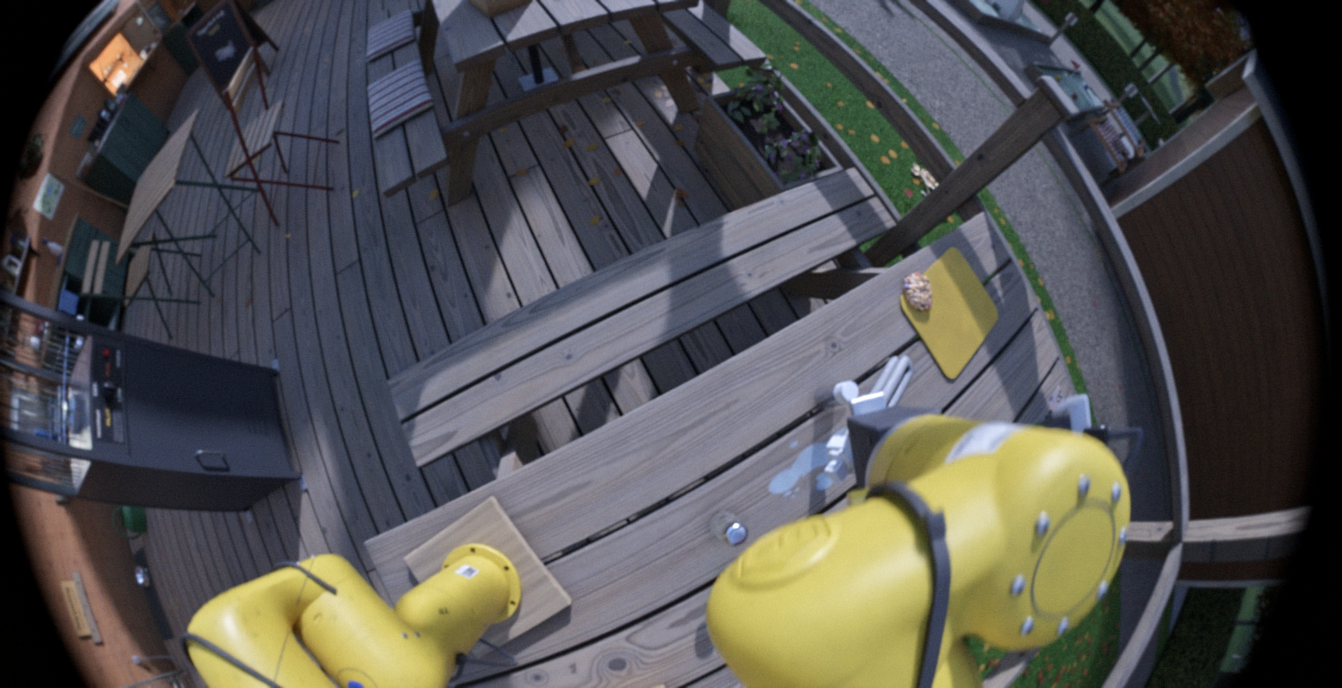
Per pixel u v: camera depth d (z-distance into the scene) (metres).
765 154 1.236
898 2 2.372
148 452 0.412
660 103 1.642
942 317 0.650
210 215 1.323
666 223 1.478
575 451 0.546
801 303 1.443
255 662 0.098
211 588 0.840
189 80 1.731
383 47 1.086
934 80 2.012
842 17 2.087
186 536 0.876
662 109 1.633
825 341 0.619
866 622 0.076
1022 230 1.729
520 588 0.468
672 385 1.329
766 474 0.559
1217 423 0.881
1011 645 0.064
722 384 0.587
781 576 0.097
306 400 1.186
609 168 1.523
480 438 0.842
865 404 0.300
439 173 1.466
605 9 0.824
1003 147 0.668
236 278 1.262
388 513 1.125
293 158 1.450
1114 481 0.060
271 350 1.205
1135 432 0.106
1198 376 1.114
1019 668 0.535
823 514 0.555
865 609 0.078
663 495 0.541
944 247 0.699
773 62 1.813
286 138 1.485
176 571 0.784
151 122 1.118
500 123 1.158
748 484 0.554
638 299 0.932
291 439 1.134
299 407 1.169
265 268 1.288
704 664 0.478
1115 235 0.470
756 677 0.085
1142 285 0.453
